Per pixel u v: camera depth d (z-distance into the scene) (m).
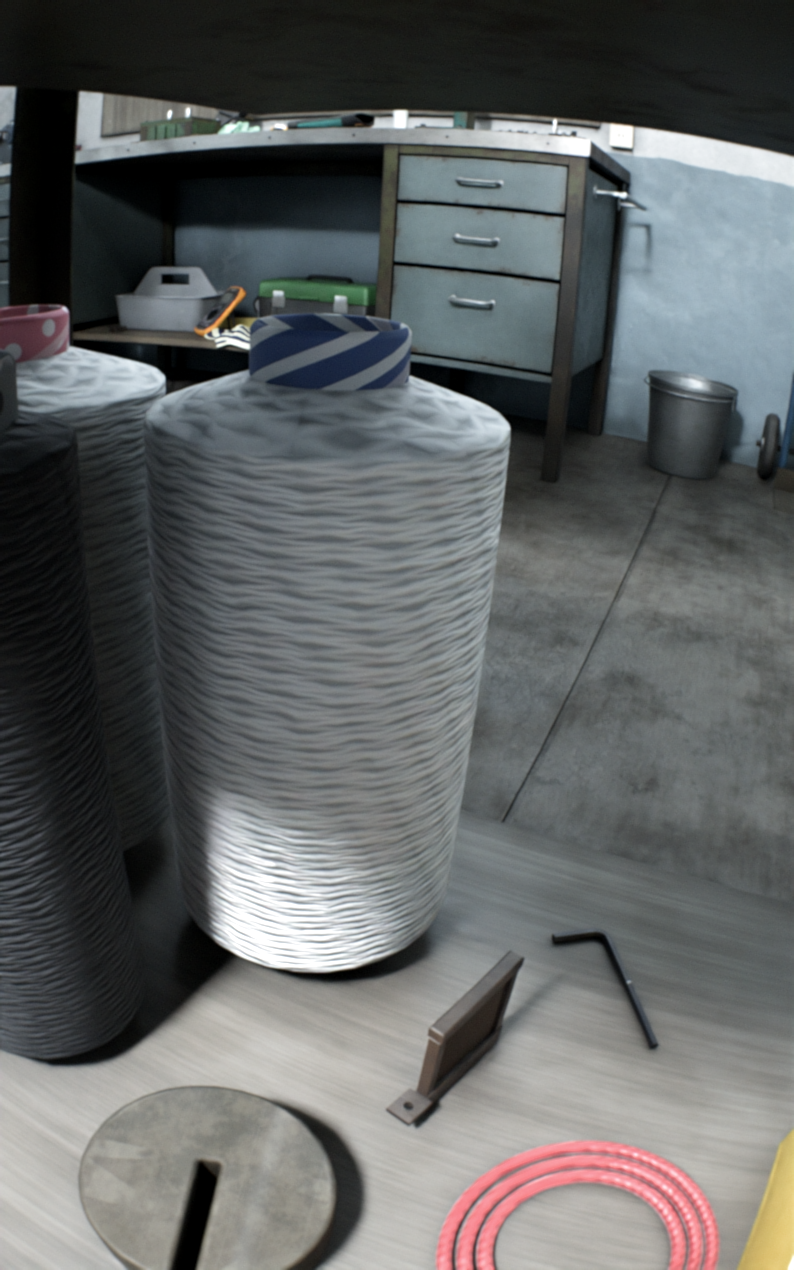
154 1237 0.244
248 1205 0.265
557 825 0.877
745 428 2.325
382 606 0.308
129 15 0.189
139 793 0.460
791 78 0.179
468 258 1.871
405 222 1.901
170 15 0.194
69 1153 0.305
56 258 0.544
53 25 0.188
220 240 2.881
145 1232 0.246
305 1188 0.275
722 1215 0.271
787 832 0.854
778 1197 0.255
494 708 1.087
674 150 2.068
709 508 1.924
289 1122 0.307
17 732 0.264
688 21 0.154
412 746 0.346
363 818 0.353
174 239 2.964
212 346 2.391
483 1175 0.307
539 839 0.537
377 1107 0.349
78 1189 0.287
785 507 1.980
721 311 2.218
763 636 1.310
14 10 0.163
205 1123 0.302
